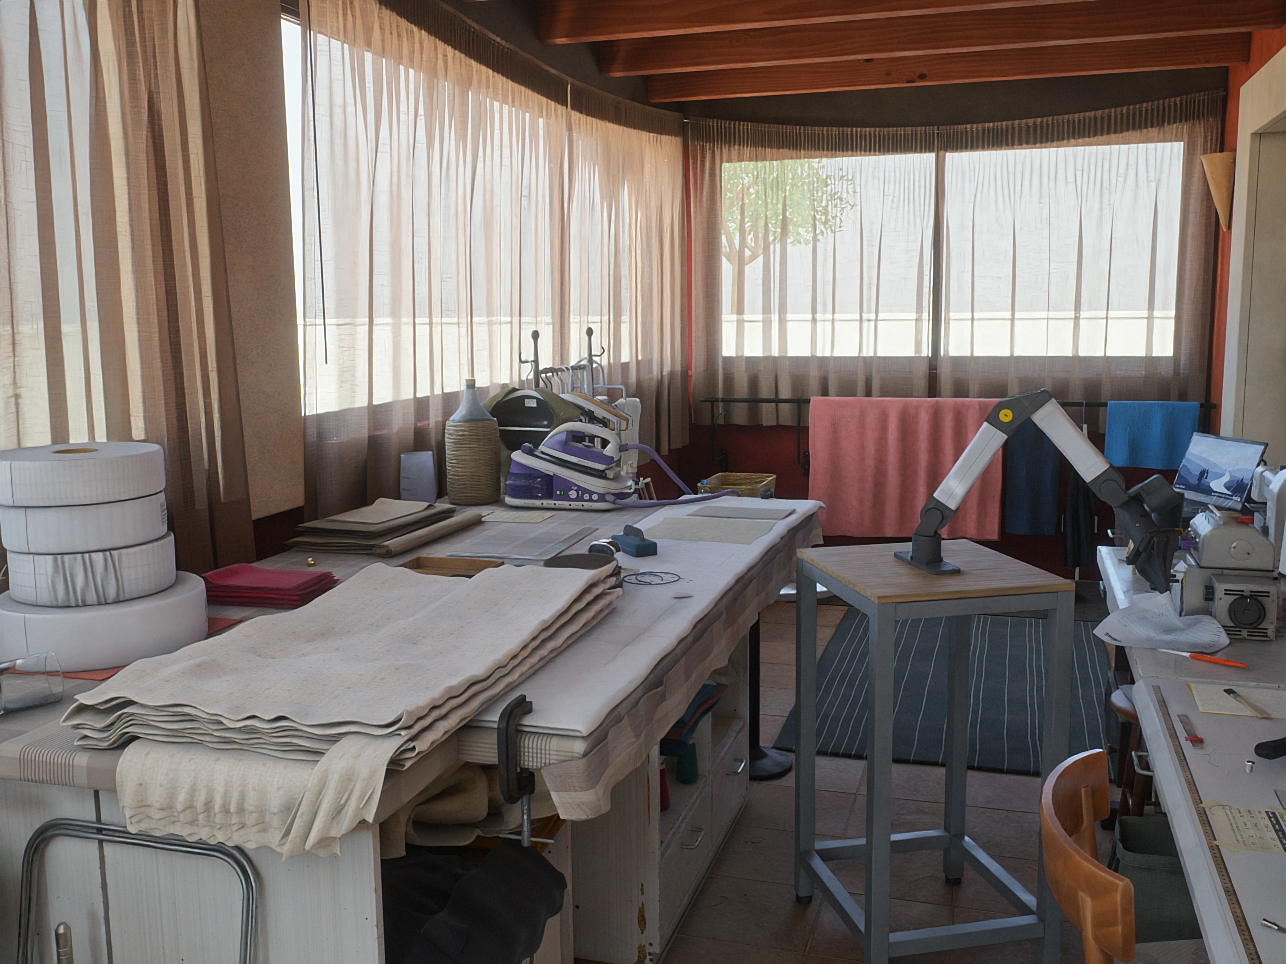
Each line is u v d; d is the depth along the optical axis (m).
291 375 3.034
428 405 3.657
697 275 6.498
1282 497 2.852
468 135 3.927
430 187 3.715
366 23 3.278
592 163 5.045
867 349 6.292
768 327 6.415
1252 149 4.919
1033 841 3.227
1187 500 3.508
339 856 1.559
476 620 1.976
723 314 6.475
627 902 2.622
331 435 3.142
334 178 3.123
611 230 5.300
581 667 1.862
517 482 3.395
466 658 1.763
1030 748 3.879
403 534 2.943
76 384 2.288
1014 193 5.961
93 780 1.571
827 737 3.999
